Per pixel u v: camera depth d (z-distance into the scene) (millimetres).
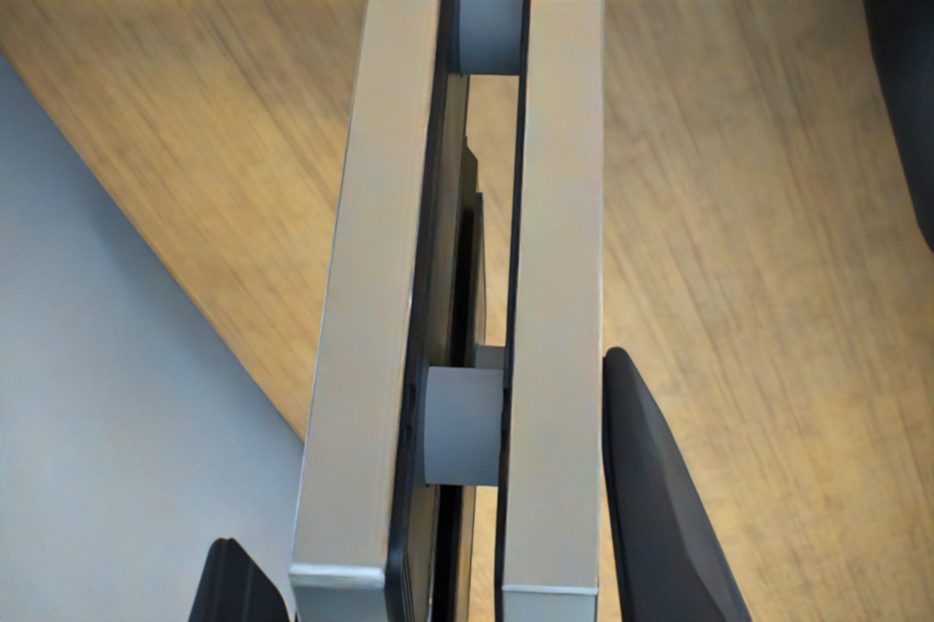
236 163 278
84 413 290
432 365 148
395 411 126
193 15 253
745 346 309
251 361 320
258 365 321
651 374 317
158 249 296
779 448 334
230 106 268
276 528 353
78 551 279
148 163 279
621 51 254
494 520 360
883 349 307
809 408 323
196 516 321
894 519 352
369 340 130
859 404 321
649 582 130
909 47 197
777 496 347
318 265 297
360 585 118
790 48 251
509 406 129
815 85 257
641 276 295
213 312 309
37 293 283
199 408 331
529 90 146
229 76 262
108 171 281
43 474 274
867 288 294
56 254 291
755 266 291
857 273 291
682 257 290
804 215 280
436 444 141
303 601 120
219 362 343
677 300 299
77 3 252
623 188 278
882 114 261
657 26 250
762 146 268
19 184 284
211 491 329
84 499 285
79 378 291
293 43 256
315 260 296
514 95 262
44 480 274
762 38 250
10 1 252
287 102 266
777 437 331
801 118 263
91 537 284
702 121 264
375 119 145
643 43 252
